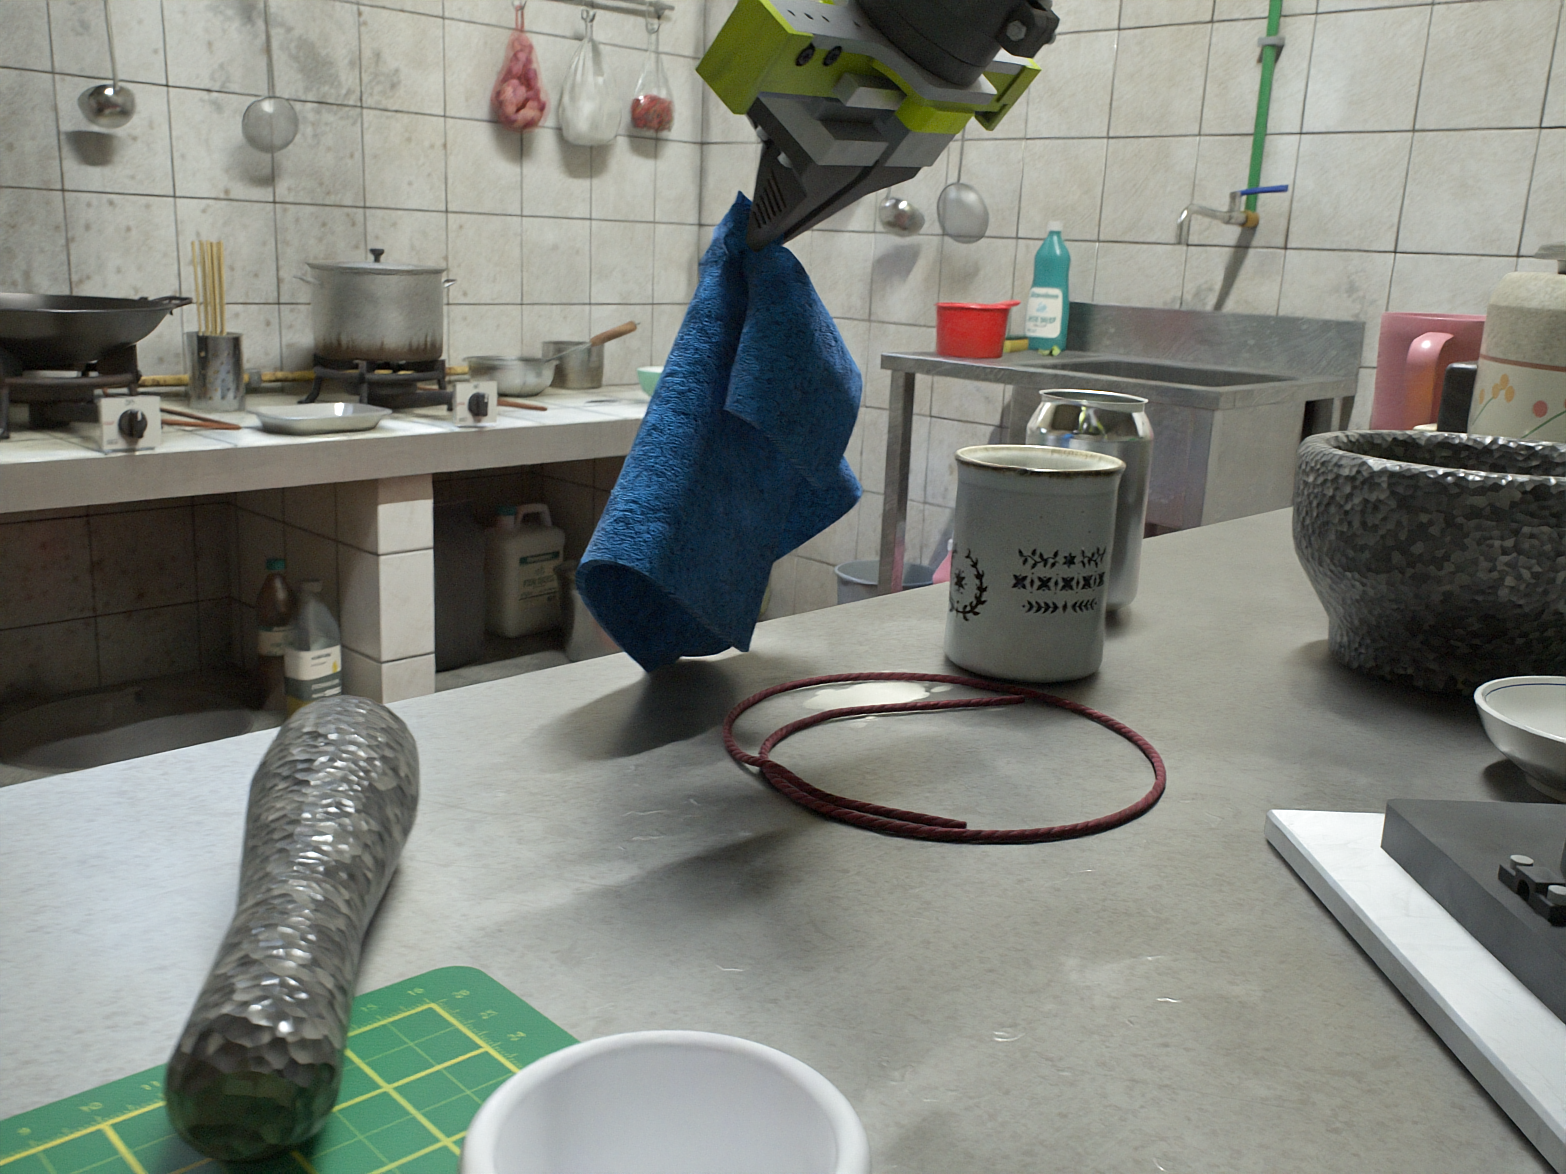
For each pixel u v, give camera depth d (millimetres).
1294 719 621
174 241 2836
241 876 366
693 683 632
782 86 483
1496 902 394
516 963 387
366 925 366
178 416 2629
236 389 2725
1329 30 2584
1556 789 540
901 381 2741
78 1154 300
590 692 613
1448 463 755
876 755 554
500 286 3377
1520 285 893
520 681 624
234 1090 283
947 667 673
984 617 648
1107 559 651
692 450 567
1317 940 422
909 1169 310
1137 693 647
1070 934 418
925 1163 312
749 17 463
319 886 347
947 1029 365
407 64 3109
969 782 531
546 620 3405
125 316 2333
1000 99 603
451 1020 354
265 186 2942
